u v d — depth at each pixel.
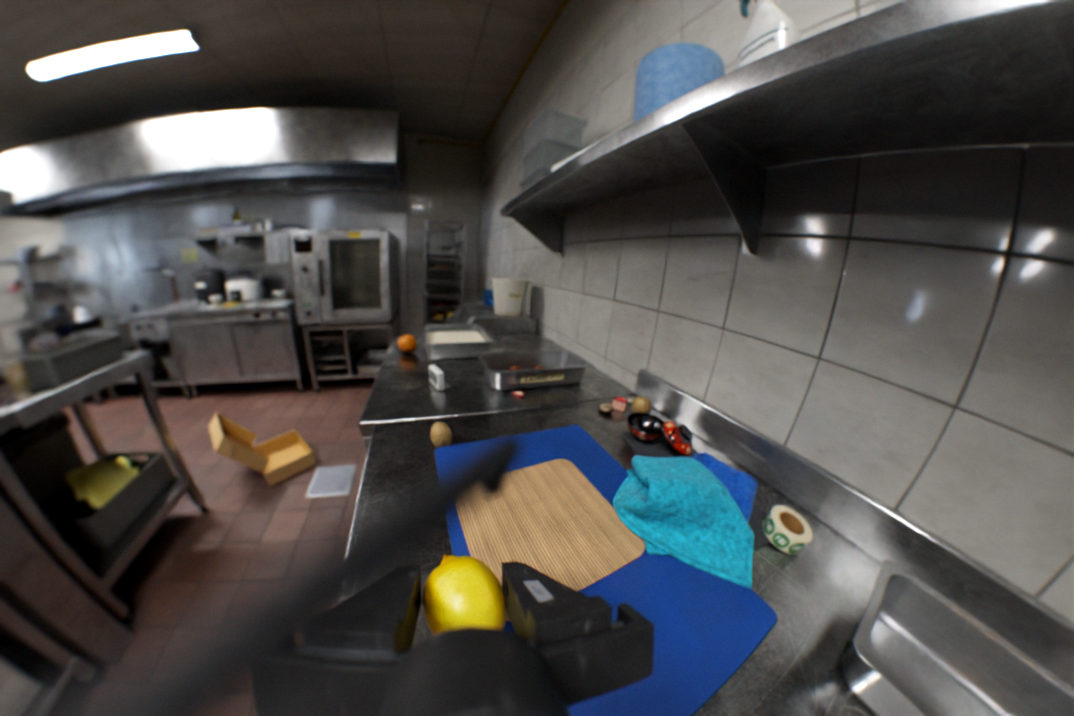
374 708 0.051
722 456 0.493
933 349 0.191
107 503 0.441
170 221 1.643
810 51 0.124
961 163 0.124
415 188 2.613
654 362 0.723
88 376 0.404
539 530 0.308
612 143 0.407
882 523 0.222
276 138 1.315
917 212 0.187
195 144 1.067
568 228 1.120
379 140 1.610
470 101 1.858
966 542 0.129
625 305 0.824
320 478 1.332
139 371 0.614
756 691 0.133
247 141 1.233
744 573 0.234
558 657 0.071
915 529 0.182
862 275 0.270
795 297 0.374
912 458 0.209
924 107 0.112
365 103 1.735
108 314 1.507
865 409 0.275
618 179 0.621
